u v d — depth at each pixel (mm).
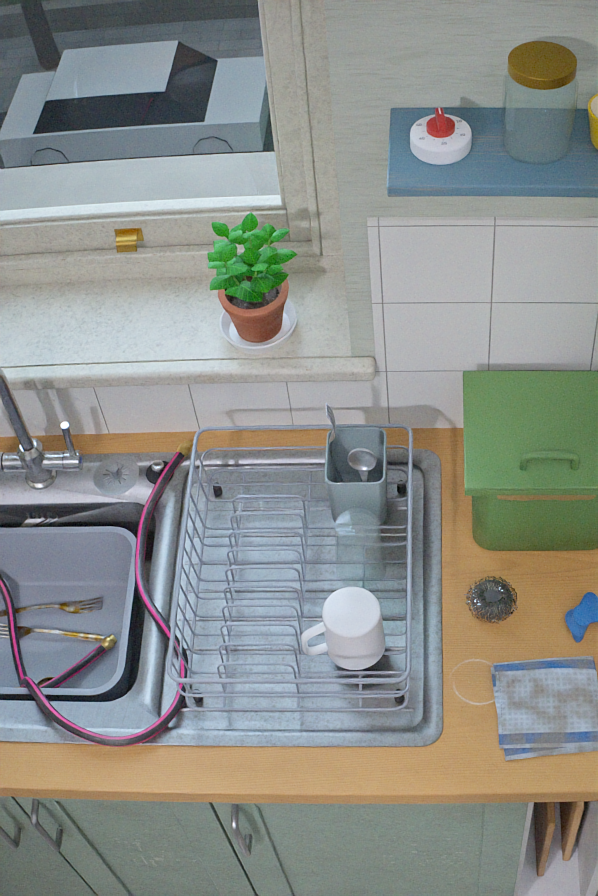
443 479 1954
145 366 1842
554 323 1800
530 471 1737
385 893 2189
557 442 1763
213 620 1824
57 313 1897
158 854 2000
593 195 1403
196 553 1820
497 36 1375
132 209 1852
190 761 1702
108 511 1935
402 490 1935
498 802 1721
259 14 1553
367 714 1756
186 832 1880
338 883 2135
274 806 1804
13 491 1921
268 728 1740
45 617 1983
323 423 1987
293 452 1970
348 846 1962
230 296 1825
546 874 2391
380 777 1700
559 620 1832
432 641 1806
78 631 1972
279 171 1798
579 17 1353
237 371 1841
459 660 1795
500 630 1821
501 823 1857
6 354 1853
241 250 1898
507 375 1823
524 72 1306
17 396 1894
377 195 1588
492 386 1812
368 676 1786
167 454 1964
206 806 1781
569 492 1733
